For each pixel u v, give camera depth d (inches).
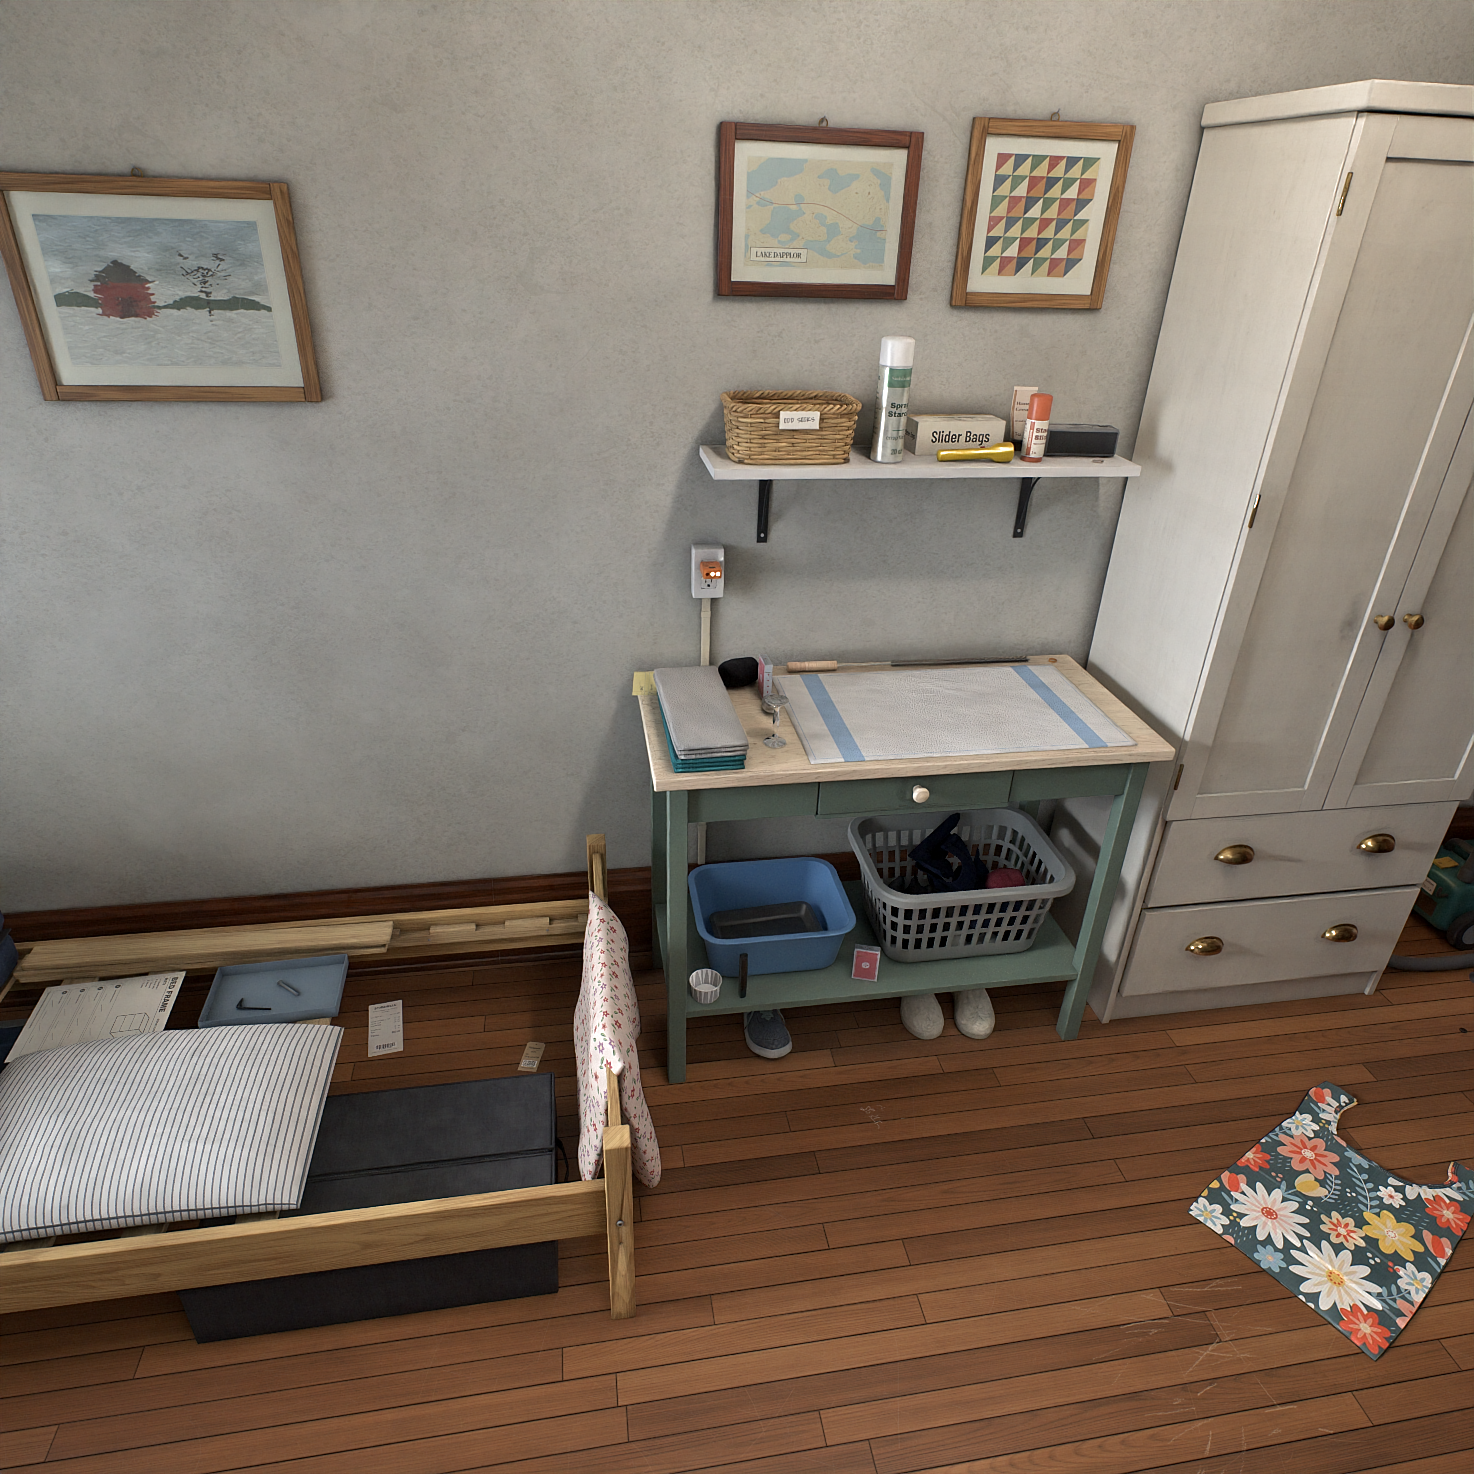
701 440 83.22
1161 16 74.13
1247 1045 97.70
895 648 95.81
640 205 74.20
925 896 87.93
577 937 96.36
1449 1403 68.40
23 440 74.64
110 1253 62.31
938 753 78.65
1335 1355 71.06
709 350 79.93
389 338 75.57
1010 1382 68.67
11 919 93.07
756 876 98.81
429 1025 96.43
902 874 108.40
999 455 80.45
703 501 85.73
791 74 71.87
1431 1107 91.54
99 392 73.37
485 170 71.47
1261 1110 90.56
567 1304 72.49
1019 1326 72.16
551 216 73.55
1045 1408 67.27
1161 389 84.42
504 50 68.33
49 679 83.43
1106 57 74.80
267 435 77.35
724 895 98.91
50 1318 70.36
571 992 101.11
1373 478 74.71
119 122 66.62
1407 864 95.08
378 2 65.94
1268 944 97.12
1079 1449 65.07
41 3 63.11
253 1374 67.49
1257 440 73.06
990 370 84.57
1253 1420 67.01
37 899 92.94
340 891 97.83
